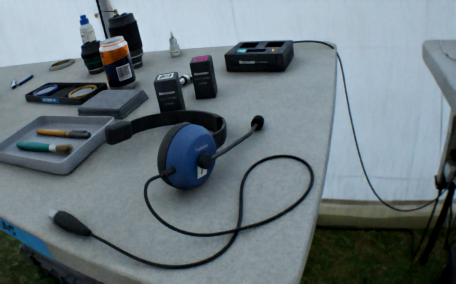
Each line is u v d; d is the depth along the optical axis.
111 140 0.471
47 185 0.454
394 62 0.758
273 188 0.338
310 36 0.883
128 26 0.882
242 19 0.979
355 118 0.891
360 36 0.795
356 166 0.942
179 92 0.554
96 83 0.831
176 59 0.927
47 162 0.474
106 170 0.462
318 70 0.612
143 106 0.658
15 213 0.399
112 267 0.286
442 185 0.581
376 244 0.851
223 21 1.017
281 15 0.907
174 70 0.834
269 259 0.248
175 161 0.344
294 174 0.349
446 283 0.506
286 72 0.644
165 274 0.264
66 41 1.429
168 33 1.144
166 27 1.138
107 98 0.690
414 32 0.689
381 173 0.894
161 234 0.317
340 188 1.004
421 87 0.727
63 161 0.463
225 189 0.361
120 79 0.745
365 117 0.870
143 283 0.264
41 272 1.163
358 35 0.797
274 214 0.300
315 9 0.843
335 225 1.041
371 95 0.836
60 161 0.506
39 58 1.581
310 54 0.710
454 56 0.475
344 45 0.834
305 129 0.430
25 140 0.617
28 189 0.453
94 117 0.600
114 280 0.292
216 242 0.288
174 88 0.544
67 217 0.346
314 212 0.285
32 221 0.377
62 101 0.786
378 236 0.882
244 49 0.716
